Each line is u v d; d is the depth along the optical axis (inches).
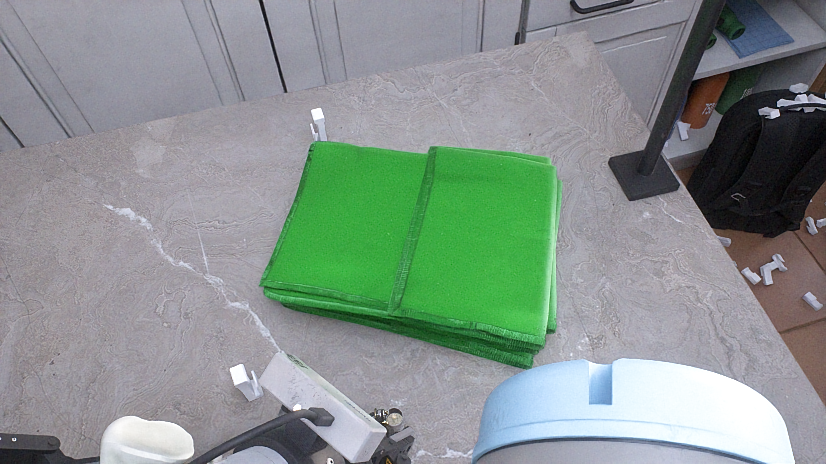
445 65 34.08
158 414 24.04
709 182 63.85
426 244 24.57
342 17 36.89
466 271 23.75
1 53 32.49
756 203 64.61
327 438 16.10
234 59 36.84
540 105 32.18
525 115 31.83
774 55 60.41
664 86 57.61
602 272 26.70
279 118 32.38
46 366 25.31
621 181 28.91
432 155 26.80
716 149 61.93
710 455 4.99
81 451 23.38
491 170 26.37
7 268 27.96
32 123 36.32
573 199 28.85
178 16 33.87
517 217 25.16
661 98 58.90
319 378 17.33
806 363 60.45
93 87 35.80
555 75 33.33
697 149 69.91
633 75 55.39
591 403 5.66
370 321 25.78
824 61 63.30
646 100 59.01
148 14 33.29
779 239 68.17
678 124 71.09
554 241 25.43
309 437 16.52
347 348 25.24
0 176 30.94
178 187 30.13
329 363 24.91
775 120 54.05
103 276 27.54
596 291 26.21
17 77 33.80
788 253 67.17
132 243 28.44
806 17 62.99
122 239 28.59
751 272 65.67
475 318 22.61
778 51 60.46
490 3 38.99
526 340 22.06
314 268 24.43
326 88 33.46
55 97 35.78
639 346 24.81
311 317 26.06
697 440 5.01
